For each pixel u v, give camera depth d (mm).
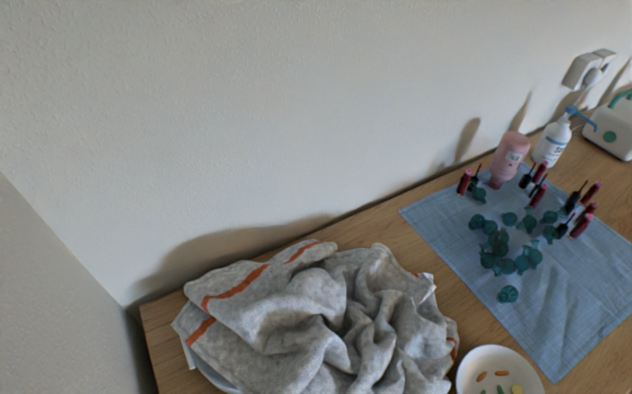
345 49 416
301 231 635
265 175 494
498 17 512
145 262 484
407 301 472
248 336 403
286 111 437
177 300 526
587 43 727
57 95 282
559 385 430
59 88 280
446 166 757
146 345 562
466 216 657
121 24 274
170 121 363
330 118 483
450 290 544
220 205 487
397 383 398
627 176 755
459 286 549
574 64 746
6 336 223
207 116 383
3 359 212
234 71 363
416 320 433
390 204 680
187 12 297
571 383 431
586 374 438
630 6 716
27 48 247
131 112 332
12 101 265
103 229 407
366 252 583
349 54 424
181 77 337
